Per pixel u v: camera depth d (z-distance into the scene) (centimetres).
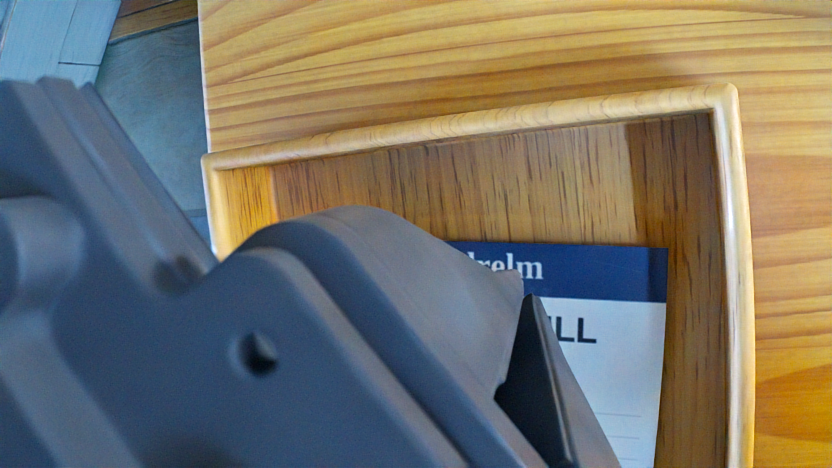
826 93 21.8
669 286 24.1
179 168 122.1
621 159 24.2
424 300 5.5
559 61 25.1
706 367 23.9
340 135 23.7
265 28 29.2
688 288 23.9
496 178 25.9
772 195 22.9
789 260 23.0
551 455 6.4
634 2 23.8
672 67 23.7
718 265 23.4
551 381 8.2
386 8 27.2
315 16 28.3
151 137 123.6
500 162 25.8
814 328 22.9
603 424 25.3
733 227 19.6
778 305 23.3
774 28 22.1
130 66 123.7
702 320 23.8
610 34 24.3
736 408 20.1
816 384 23.0
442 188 26.7
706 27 23.0
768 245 23.2
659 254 23.7
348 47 28.0
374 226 5.8
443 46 26.6
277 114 29.5
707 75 23.3
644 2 23.7
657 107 19.9
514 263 25.8
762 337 23.6
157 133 123.0
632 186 24.2
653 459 24.7
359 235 5.2
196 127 119.7
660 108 19.9
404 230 6.7
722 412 23.9
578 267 24.9
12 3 97.2
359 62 27.9
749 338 19.7
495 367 6.0
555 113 21.0
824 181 22.2
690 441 24.4
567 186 25.0
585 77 24.8
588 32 24.6
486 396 5.1
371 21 27.5
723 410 23.8
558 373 8.7
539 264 25.5
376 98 27.8
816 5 21.4
